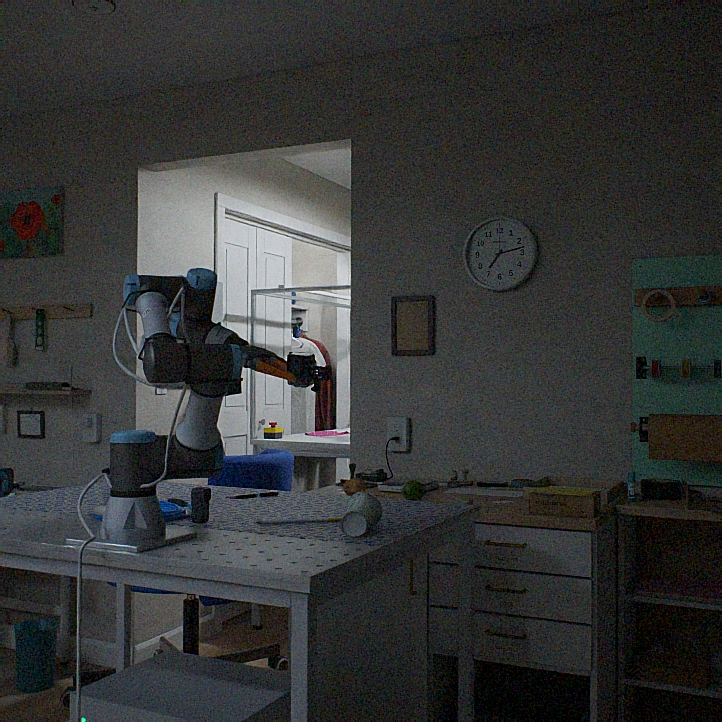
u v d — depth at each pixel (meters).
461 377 2.974
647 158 2.722
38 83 3.469
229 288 4.287
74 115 3.747
